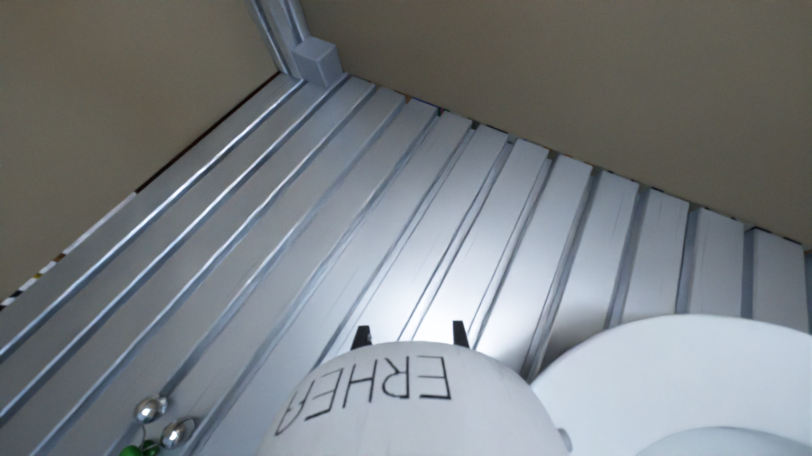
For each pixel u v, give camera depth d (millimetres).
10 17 164
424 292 214
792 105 160
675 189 239
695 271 213
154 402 171
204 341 204
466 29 221
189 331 203
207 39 260
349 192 256
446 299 209
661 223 232
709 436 147
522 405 56
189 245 235
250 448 171
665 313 200
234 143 291
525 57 215
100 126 221
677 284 209
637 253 221
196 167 275
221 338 200
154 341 201
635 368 131
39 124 193
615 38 177
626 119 214
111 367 194
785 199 201
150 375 191
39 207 211
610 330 137
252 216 248
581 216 251
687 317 138
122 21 206
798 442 123
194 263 228
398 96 314
